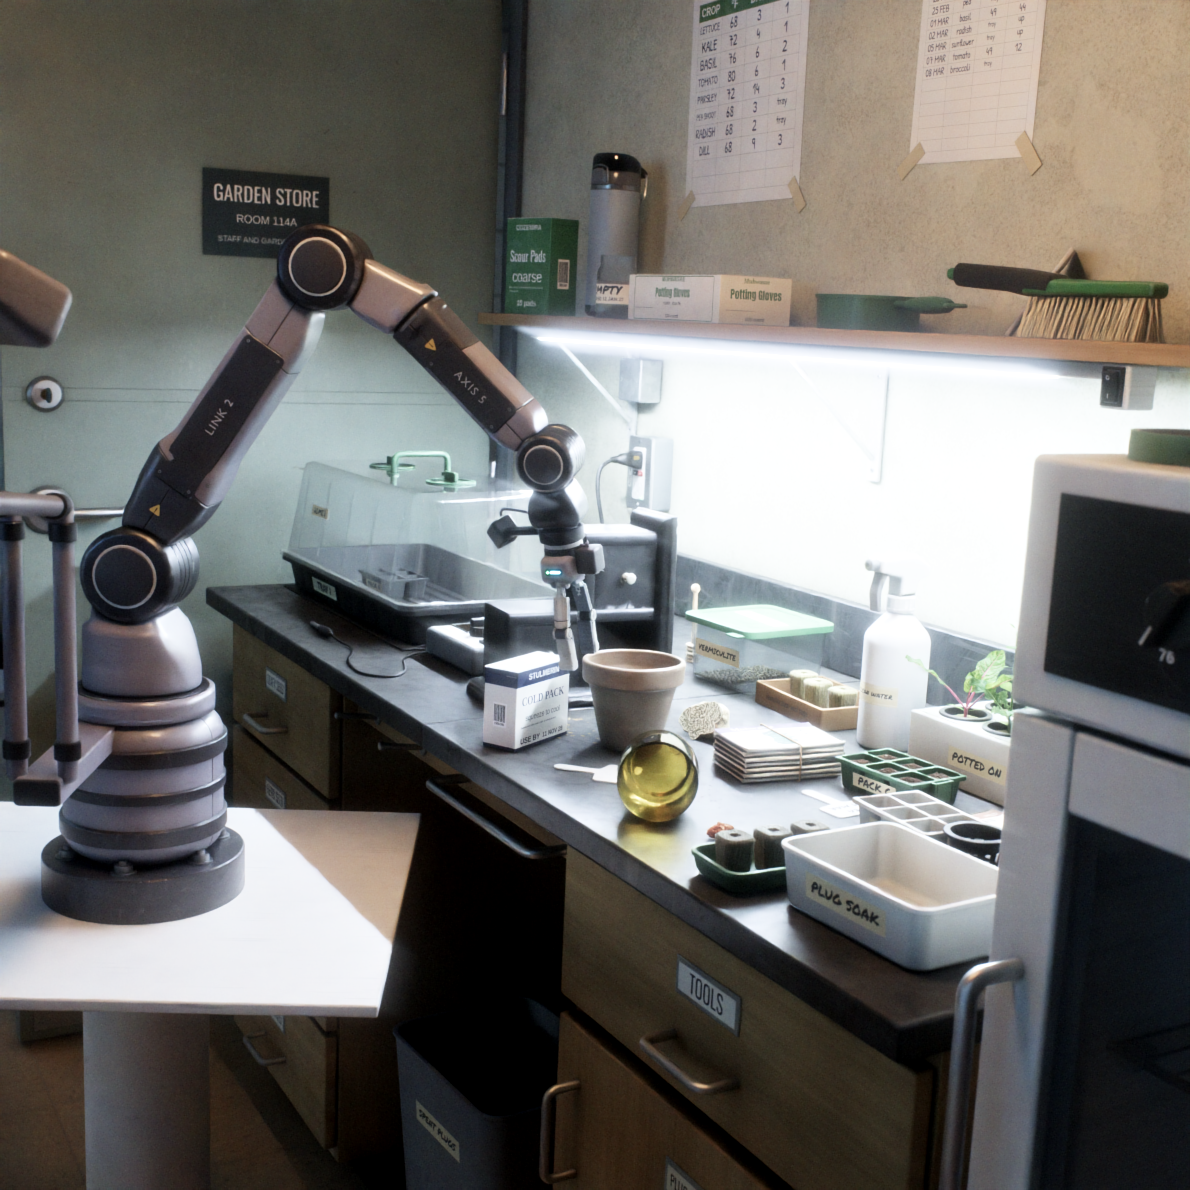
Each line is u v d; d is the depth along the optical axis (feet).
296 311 4.828
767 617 6.712
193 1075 5.347
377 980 4.667
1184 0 5.261
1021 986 3.332
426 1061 6.885
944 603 6.467
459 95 9.518
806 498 7.255
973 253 6.207
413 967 7.587
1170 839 2.962
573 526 4.954
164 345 8.924
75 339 8.679
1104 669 3.067
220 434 4.911
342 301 4.799
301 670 7.446
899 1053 3.495
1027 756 3.280
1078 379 5.763
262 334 4.849
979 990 3.264
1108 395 4.632
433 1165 6.964
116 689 4.997
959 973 3.778
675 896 4.296
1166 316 5.397
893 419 6.686
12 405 8.580
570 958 5.149
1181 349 4.405
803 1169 4.054
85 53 8.433
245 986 4.587
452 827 7.550
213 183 8.881
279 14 8.900
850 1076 3.857
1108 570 3.044
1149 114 5.414
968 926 3.790
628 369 8.330
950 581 6.428
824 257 7.040
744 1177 4.302
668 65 8.089
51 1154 8.147
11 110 8.305
